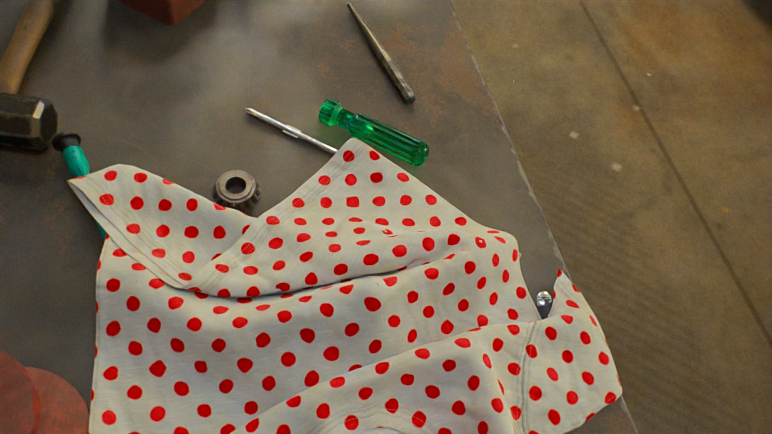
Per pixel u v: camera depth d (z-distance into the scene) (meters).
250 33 0.732
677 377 1.574
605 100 1.980
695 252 1.755
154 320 0.538
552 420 0.559
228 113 0.676
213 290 0.554
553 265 0.638
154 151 0.643
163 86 0.682
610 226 1.761
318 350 0.532
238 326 0.532
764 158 1.949
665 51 2.117
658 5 2.222
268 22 0.743
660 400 1.541
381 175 0.652
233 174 0.622
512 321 0.600
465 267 0.559
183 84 0.686
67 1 0.721
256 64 0.712
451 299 0.565
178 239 0.596
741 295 1.708
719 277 1.726
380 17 0.770
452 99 0.723
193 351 0.535
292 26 0.745
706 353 1.615
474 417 0.535
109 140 0.642
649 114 1.975
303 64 0.720
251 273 0.572
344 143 0.676
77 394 0.513
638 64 2.072
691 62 2.108
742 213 1.839
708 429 1.521
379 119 0.697
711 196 1.854
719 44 2.166
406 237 0.577
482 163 0.686
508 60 2.008
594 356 0.592
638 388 1.548
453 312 0.571
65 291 0.564
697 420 1.528
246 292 0.559
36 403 0.427
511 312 0.604
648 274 1.703
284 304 0.545
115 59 0.691
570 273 1.675
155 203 0.604
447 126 0.704
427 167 0.675
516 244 0.620
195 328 0.531
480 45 2.024
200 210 0.600
